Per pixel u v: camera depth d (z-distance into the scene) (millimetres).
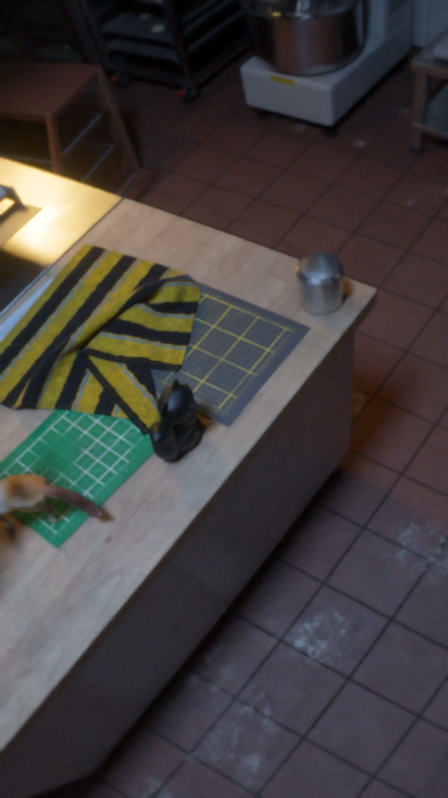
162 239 1149
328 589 1674
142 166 2553
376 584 1660
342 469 1825
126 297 1028
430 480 1770
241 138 2547
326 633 1620
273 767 1479
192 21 2480
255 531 1348
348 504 1775
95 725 1184
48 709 909
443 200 2237
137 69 2673
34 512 932
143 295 1031
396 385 1923
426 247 2147
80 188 1250
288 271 1072
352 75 2270
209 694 1589
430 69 1952
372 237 2202
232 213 2350
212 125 2615
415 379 1922
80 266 1142
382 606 1631
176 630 1272
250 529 1302
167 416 848
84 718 1094
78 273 1135
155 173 2495
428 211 2222
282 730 1520
